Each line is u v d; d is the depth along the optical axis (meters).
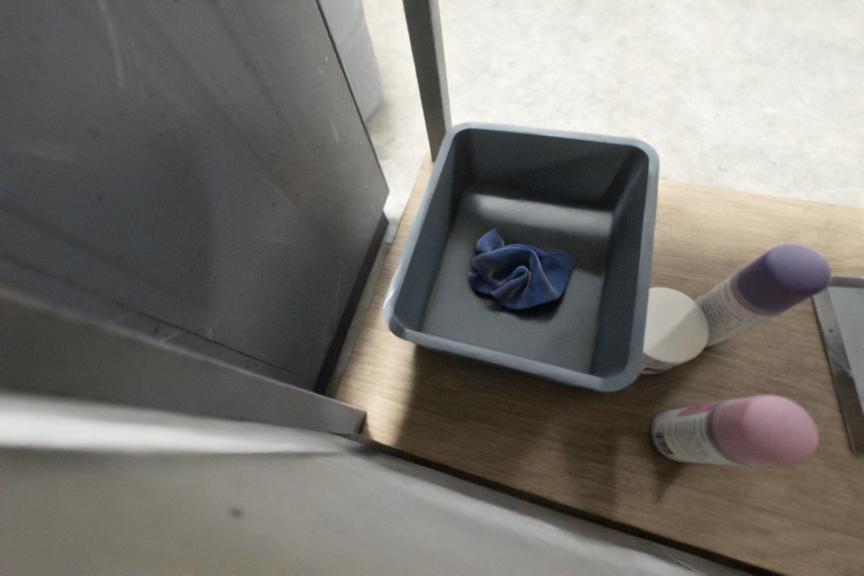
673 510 0.456
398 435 0.552
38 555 0.103
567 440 0.509
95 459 0.190
